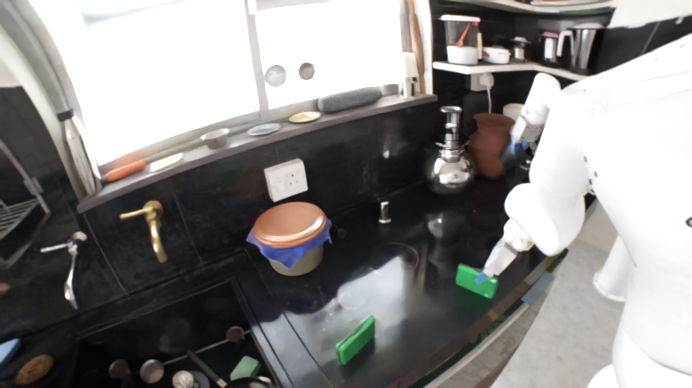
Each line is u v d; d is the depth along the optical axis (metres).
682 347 0.158
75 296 0.518
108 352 0.723
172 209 0.803
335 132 0.976
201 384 0.789
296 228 0.811
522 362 0.557
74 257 0.588
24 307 0.639
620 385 0.191
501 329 0.980
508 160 0.909
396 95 1.143
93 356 0.676
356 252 0.922
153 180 0.737
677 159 0.128
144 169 0.776
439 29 1.012
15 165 0.523
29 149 0.531
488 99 1.300
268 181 0.907
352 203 1.126
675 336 0.159
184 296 0.814
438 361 0.647
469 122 1.287
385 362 0.604
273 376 0.821
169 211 0.801
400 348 0.629
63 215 0.625
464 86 1.188
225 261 0.937
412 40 1.045
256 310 0.760
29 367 0.555
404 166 1.185
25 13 0.523
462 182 1.030
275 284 0.837
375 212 1.091
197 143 0.861
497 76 1.277
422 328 0.667
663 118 0.143
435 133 1.203
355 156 1.052
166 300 0.804
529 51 1.181
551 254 0.456
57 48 0.566
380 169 1.129
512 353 1.238
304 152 0.950
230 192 0.878
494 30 1.157
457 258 0.849
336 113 0.987
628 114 0.157
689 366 0.160
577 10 0.855
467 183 1.037
